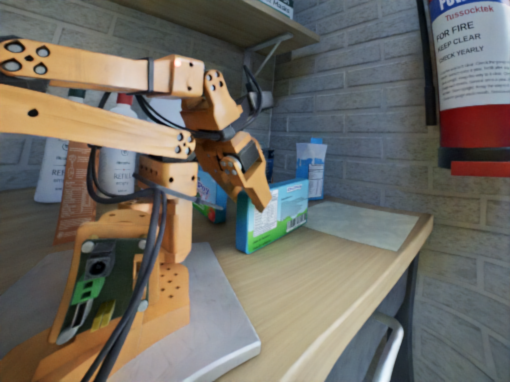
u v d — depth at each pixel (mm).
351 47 649
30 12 358
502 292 309
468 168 264
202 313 129
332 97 661
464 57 300
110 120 127
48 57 98
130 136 138
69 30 403
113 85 130
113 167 342
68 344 87
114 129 129
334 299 167
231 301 146
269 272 209
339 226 351
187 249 166
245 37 679
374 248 269
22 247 184
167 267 159
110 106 463
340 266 226
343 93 638
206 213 353
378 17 602
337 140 623
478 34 288
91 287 79
